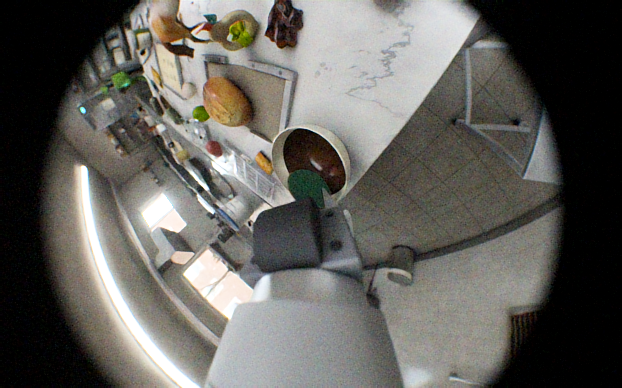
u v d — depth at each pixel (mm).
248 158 402
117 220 1700
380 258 1845
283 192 435
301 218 55
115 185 2106
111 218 1526
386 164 948
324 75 150
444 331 556
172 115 456
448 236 949
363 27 84
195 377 747
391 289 1381
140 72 881
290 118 233
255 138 311
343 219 73
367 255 1995
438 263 1009
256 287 54
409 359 611
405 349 708
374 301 1391
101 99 855
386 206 1207
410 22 57
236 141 384
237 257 2631
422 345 619
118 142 1884
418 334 719
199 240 2562
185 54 153
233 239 2798
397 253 1375
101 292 585
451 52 55
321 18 92
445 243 1010
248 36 132
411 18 53
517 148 277
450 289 737
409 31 65
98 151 1479
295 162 288
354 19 80
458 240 894
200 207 2936
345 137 203
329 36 107
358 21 80
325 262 52
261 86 208
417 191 921
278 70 164
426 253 1233
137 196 2500
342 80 144
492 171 460
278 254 54
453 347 417
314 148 244
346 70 132
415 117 621
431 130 607
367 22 77
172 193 2877
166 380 482
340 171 248
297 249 52
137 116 1021
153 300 1291
